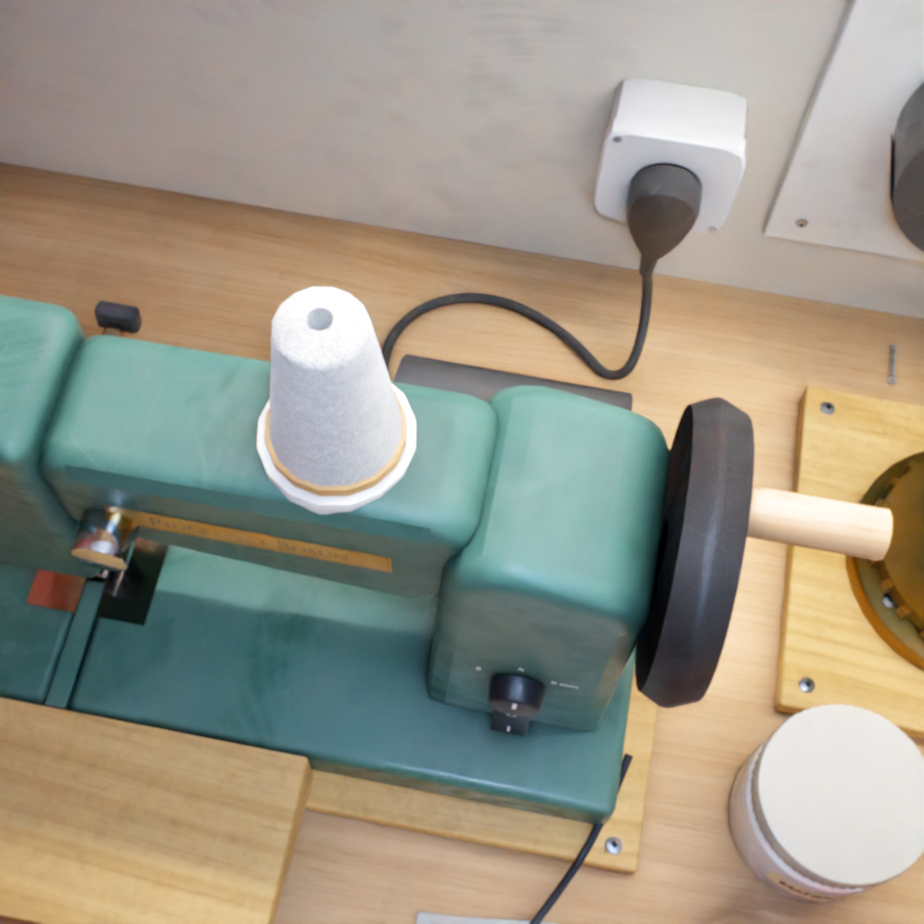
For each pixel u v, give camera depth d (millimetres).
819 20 678
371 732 713
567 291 899
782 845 663
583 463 554
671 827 743
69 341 565
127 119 863
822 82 700
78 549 569
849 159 748
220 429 549
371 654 732
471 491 541
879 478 809
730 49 708
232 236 913
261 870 680
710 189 750
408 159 845
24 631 733
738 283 899
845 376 875
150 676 724
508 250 913
